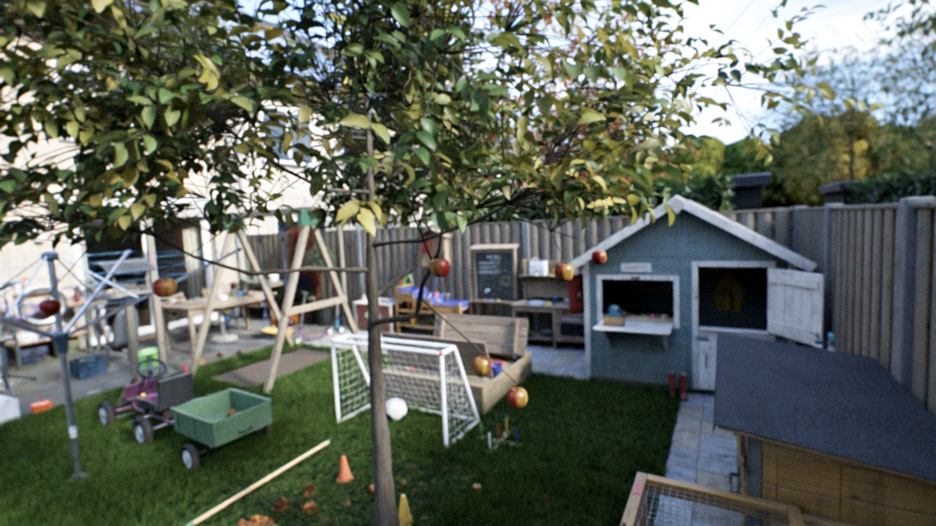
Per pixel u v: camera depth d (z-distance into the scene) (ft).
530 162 3.967
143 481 11.033
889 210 7.779
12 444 13.342
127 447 12.760
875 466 4.673
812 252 14.551
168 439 13.201
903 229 6.933
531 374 17.513
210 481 10.924
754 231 18.313
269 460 11.777
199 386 17.571
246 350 23.451
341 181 10.709
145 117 3.455
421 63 3.549
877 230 8.383
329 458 11.826
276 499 10.108
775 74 6.492
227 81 3.915
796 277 12.492
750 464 5.402
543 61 4.424
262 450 12.125
